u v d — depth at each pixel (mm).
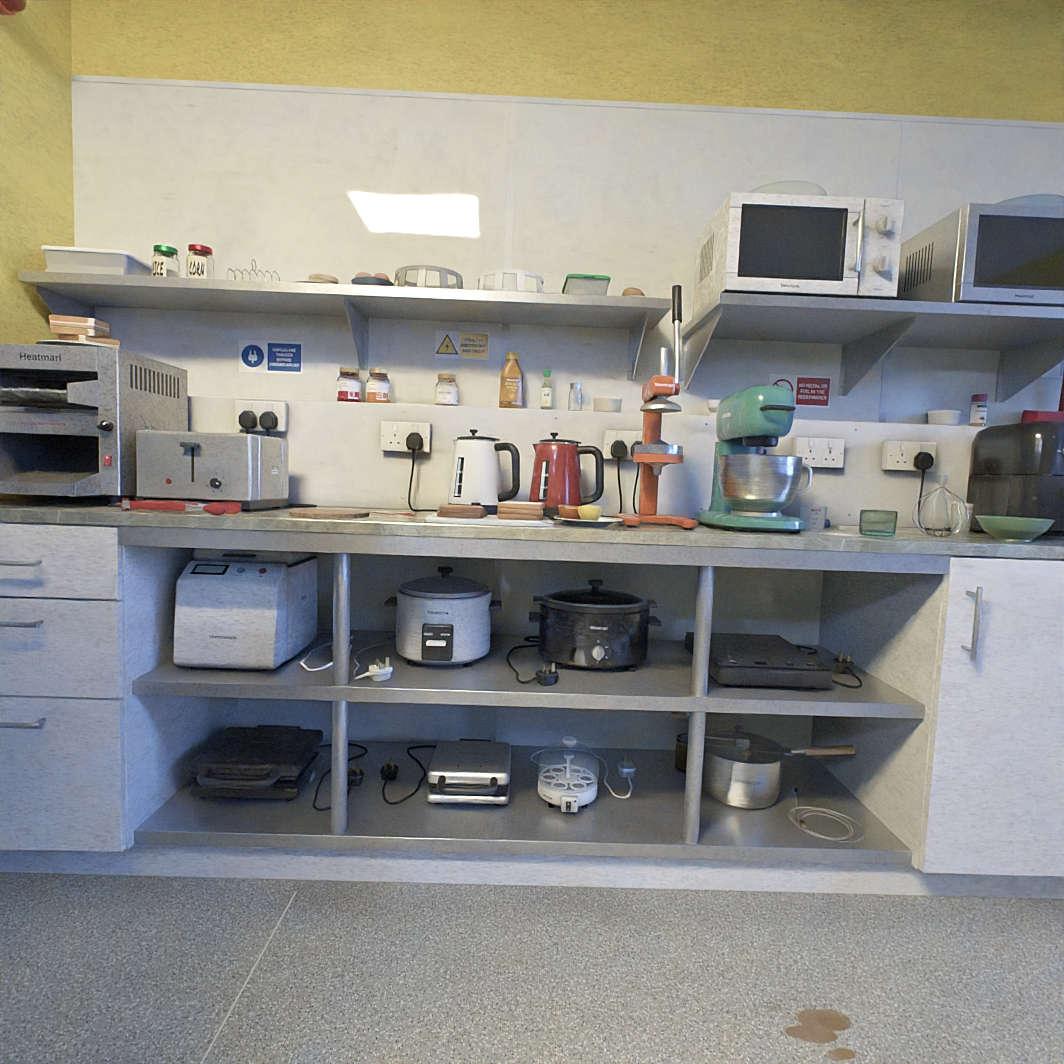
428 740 2136
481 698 1539
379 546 1465
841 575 1990
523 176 1997
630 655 1720
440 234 2007
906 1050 1171
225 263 2003
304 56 1962
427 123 1980
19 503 1615
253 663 1597
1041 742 1527
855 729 1876
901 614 1670
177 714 1735
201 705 1865
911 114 2004
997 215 1656
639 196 2007
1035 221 1664
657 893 1592
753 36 1978
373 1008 1220
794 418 2070
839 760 1961
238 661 1596
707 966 1357
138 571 1535
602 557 1475
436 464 1962
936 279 1774
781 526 1537
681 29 1973
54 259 1910
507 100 1975
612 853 1575
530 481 1971
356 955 1351
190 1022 1174
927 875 1620
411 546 1466
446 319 2001
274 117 1971
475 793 1645
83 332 1691
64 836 1508
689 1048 1159
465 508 1531
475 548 1469
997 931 1500
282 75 1965
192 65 1959
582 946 1402
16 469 1675
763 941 1438
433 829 1605
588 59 1976
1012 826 1543
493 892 1573
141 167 1977
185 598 1595
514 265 2018
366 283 1846
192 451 1598
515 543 1469
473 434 1823
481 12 1960
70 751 1492
